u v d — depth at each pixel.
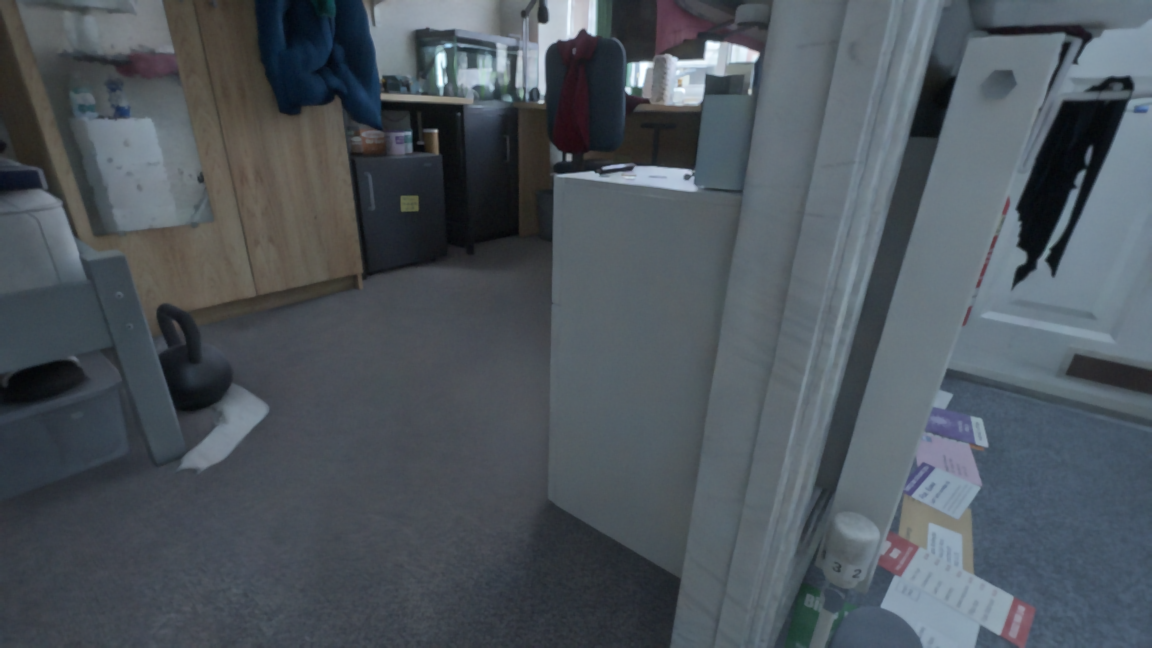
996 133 0.429
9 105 1.428
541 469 1.061
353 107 1.748
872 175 0.389
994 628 0.751
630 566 0.838
